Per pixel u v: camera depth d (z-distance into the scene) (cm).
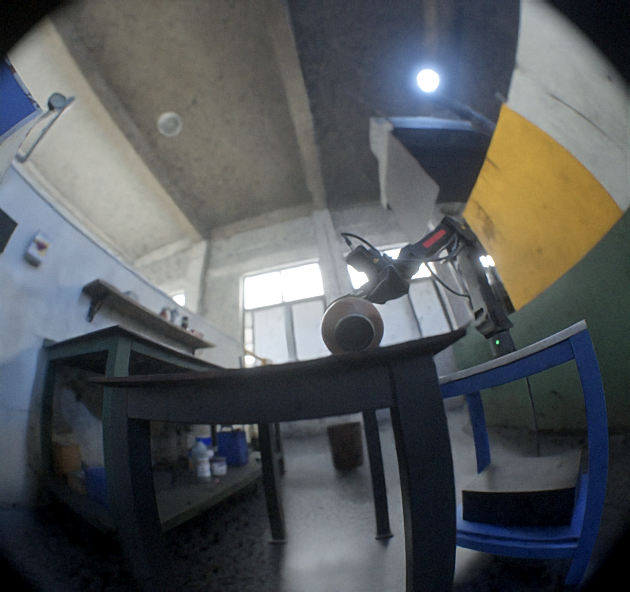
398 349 18.7
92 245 95.3
